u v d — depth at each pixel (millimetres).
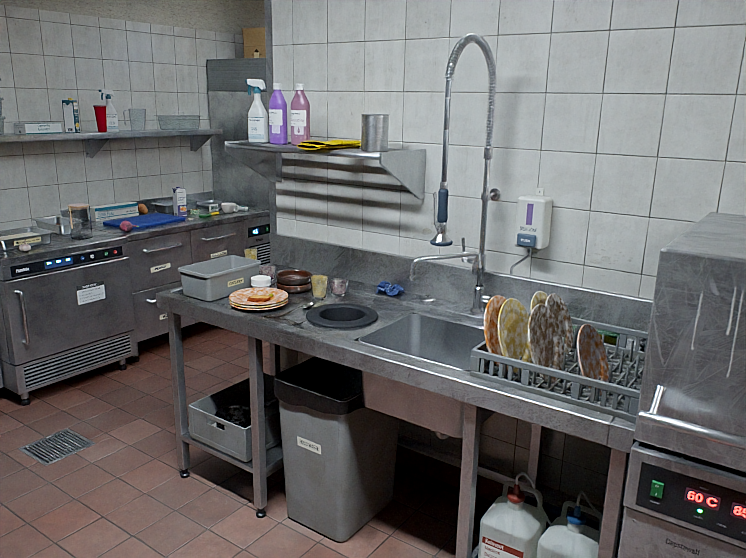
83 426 3398
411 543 2546
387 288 2752
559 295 2407
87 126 4356
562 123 2299
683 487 1561
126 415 3528
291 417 2512
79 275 3678
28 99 4011
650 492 1611
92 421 3454
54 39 4079
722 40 1966
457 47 2066
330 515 2519
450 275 2664
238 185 5127
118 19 4408
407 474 3020
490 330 1967
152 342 4584
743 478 1492
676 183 2124
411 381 2025
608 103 2195
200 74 5042
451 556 2478
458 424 2109
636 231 2230
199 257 4440
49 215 4246
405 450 3048
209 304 2582
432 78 2558
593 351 1892
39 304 3514
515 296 2512
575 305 2379
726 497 1507
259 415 2555
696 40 2005
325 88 2874
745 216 1961
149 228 4151
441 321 2516
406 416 2225
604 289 2336
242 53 5352
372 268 2892
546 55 2281
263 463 2626
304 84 2938
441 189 2148
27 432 3330
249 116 2863
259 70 4744
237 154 2924
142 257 4062
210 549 2489
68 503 2754
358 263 2933
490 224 2545
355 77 2769
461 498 2045
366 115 2471
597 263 2331
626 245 2259
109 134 4194
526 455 2670
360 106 2786
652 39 2076
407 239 2789
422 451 2889
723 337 1451
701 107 2036
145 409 3597
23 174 4064
